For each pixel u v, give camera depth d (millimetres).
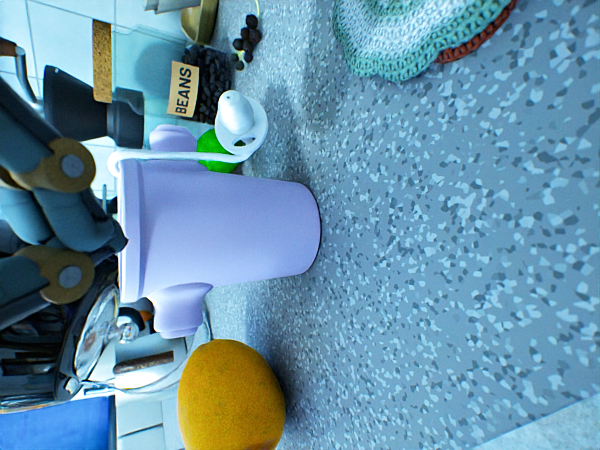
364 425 155
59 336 280
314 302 192
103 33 253
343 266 168
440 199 118
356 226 159
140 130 389
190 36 395
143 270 136
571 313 85
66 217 79
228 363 207
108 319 345
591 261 81
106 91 270
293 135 212
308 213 181
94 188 604
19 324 266
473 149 107
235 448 181
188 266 147
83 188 80
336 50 171
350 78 161
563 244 86
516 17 96
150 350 499
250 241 160
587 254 82
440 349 119
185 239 141
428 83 122
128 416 798
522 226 95
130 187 131
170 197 140
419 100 126
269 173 244
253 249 162
